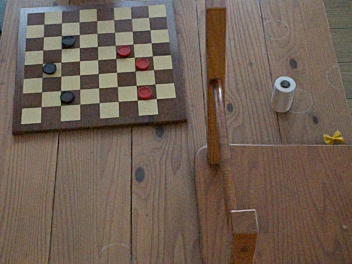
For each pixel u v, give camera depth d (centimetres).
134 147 138.3
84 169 135.2
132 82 146.9
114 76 148.0
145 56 151.4
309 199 127.4
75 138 139.8
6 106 144.9
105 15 159.2
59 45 153.7
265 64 151.3
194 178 133.7
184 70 150.5
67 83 147.0
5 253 124.5
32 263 123.3
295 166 131.8
